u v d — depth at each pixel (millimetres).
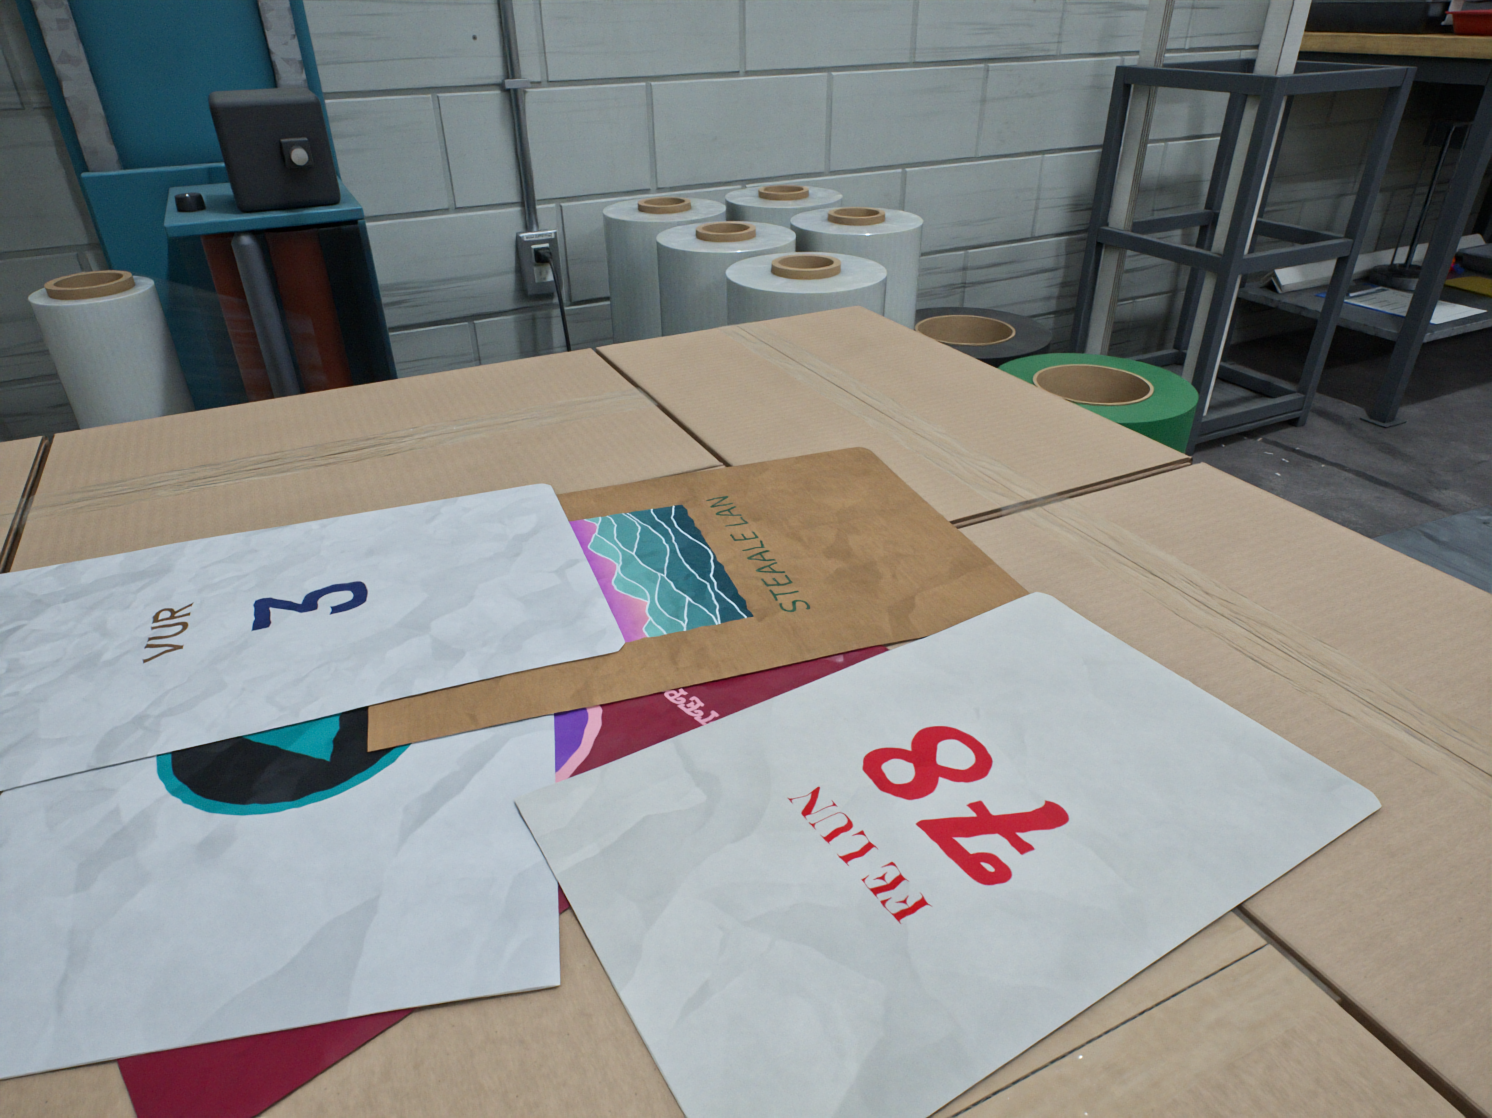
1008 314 2192
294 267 1222
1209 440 2331
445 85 1691
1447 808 396
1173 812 395
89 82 1251
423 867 375
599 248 1945
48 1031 318
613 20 1762
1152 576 555
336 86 1620
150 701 464
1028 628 509
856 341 937
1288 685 467
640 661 488
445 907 358
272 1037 316
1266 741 430
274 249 1213
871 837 386
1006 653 491
